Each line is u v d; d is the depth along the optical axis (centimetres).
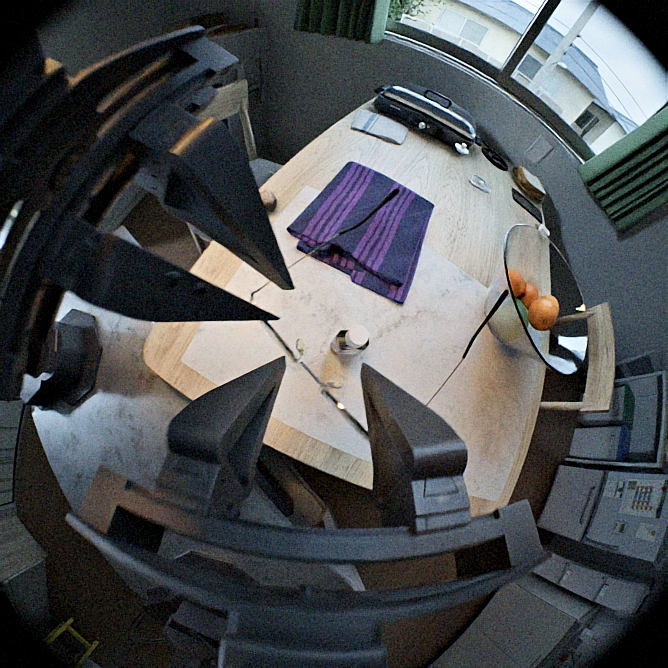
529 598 50.9
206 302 7.3
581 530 58.2
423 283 40.9
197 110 7.1
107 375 34.5
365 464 32.3
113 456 30.9
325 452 31.9
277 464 78.8
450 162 53.9
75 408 31.0
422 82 54.8
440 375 37.2
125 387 34.8
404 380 36.1
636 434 72.5
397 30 40.3
